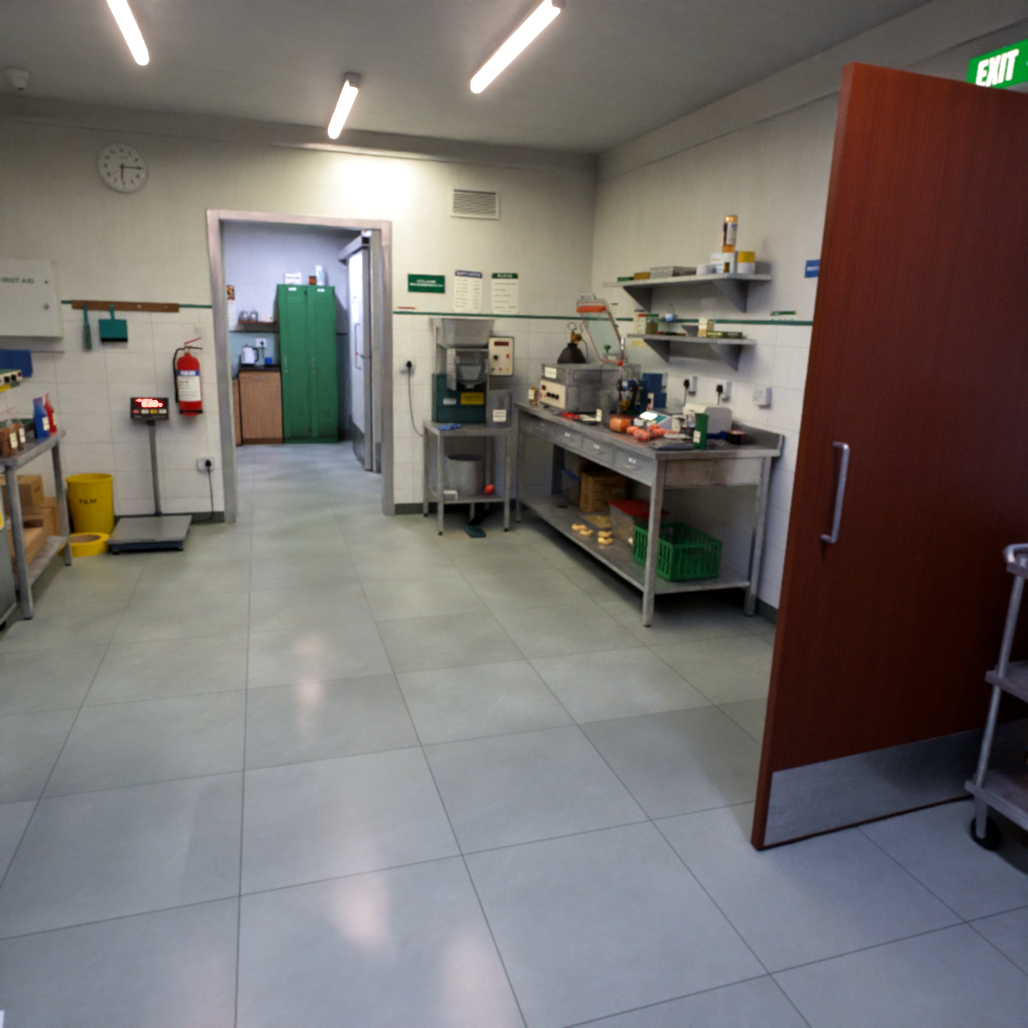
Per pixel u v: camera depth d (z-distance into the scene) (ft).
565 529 16.167
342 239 29.752
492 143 18.024
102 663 10.911
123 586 13.953
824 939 6.369
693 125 14.834
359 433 26.025
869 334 6.410
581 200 19.114
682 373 15.594
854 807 7.721
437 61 12.369
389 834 7.496
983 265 6.668
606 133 16.741
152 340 16.963
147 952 6.037
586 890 6.837
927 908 6.746
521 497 18.960
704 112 14.456
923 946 6.328
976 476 7.241
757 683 10.909
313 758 8.738
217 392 17.615
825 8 9.870
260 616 12.769
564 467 19.842
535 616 13.130
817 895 6.861
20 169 15.536
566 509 17.887
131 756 8.669
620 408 15.438
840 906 6.739
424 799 8.057
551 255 19.213
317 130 16.983
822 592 6.900
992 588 7.689
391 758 8.785
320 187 17.271
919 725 7.786
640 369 16.625
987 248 6.639
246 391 28.555
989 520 7.443
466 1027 5.481
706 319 13.789
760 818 7.317
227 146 16.535
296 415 29.326
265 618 12.692
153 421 17.087
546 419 16.797
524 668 11.157
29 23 11.245
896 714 7.626
